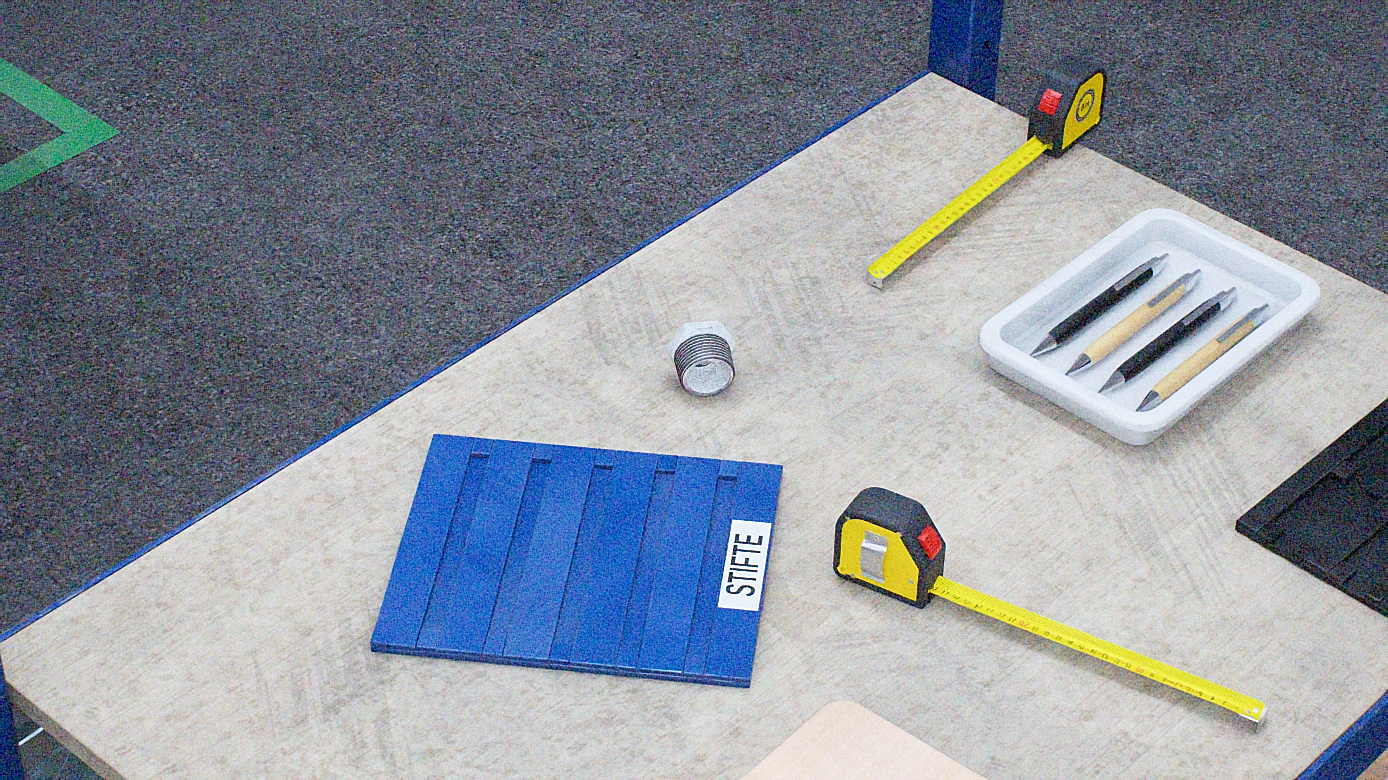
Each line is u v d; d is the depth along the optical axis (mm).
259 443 2539
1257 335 1660
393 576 1514
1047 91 1828
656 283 1733
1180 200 1809
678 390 1652
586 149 2909
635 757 1424
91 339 2653
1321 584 1530
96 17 3097
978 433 1626
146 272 2736
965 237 1775
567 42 3069
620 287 1729
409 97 2981
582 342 1686
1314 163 2909
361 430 1620
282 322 2677
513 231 2796
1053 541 1554
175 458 2521
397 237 2786
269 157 2891
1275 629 1502
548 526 1547
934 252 1762
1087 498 1583
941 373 1668
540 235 2791
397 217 2812
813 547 1548
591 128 2940
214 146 2905
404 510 1567
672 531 1545
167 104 2964
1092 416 1625
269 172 2870
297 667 1470
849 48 3067
